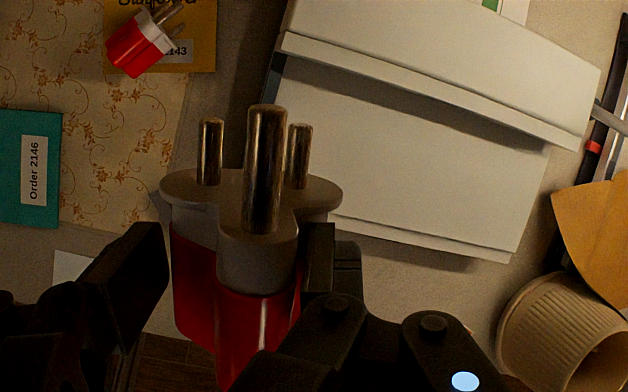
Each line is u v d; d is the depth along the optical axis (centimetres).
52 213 42.9
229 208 11.8
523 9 46.7
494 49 38.0
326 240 11.8
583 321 46.6
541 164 47.5
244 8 42.0
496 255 50.3
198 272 12.8
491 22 37.2
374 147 43.5
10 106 40.0
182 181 13.2
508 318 55.0
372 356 8.4
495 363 60.7
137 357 108.8
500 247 49.5
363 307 9.0
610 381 49.5
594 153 53.2
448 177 45.8
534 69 39.2
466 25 36.9
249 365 6.9
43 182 41.9
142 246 12.2
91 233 45.4
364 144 43.3
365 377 8.6
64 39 39.3
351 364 8.6
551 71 39.6
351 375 8.7
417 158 44.6
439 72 37.7
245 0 41.7
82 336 8.7
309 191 13.6
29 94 40.1
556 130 41.9
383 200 45.2
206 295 12.9
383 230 46.7
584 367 54.7
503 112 40.3
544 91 40.0
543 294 53.0
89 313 9.5
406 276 53.4
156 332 49.8
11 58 38.6
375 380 8.5
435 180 45.7
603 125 52.3
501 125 45.3
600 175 51.3
